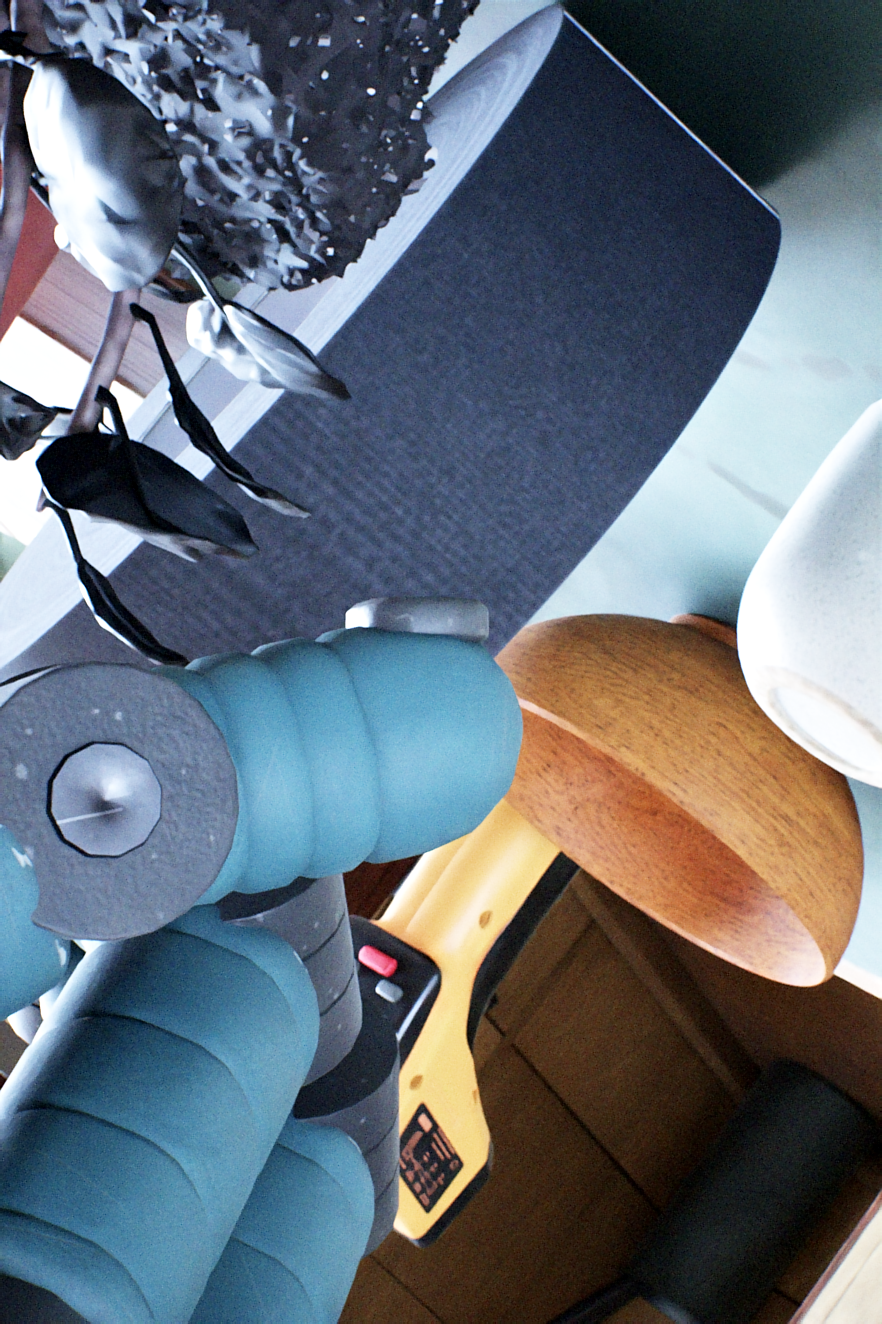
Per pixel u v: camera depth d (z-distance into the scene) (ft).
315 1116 0.557
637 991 15.469
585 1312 15.416
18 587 1.633
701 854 2.455
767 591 1.681
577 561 1.366
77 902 0.458
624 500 1.371
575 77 1.439
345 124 1.100
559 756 2.457
